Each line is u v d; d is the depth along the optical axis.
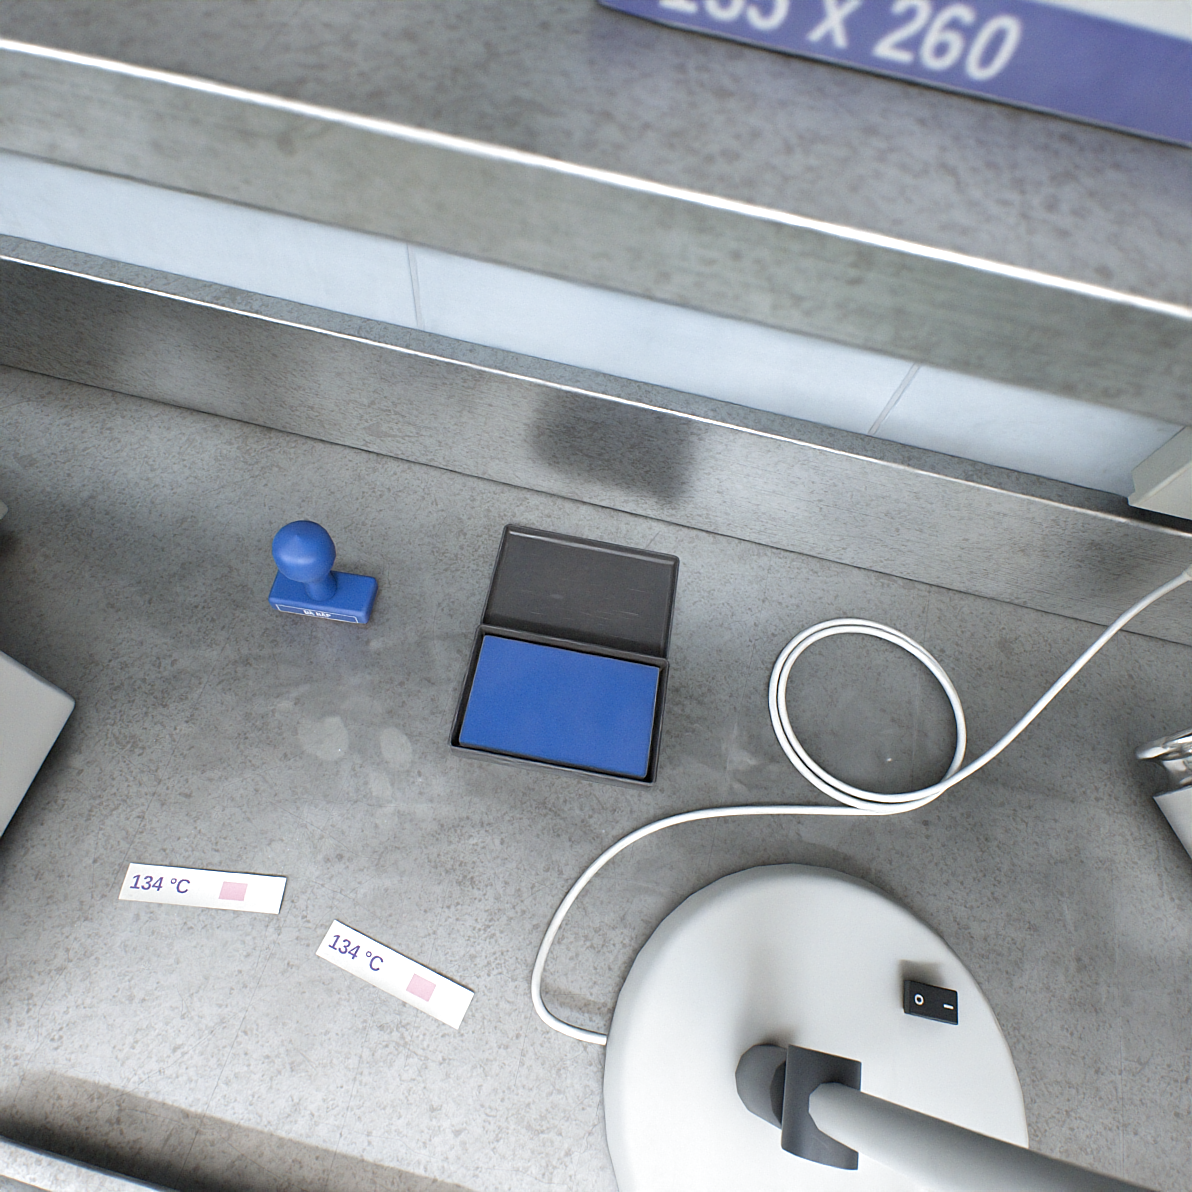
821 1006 0.326
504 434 0.430
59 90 0.107
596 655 0.419
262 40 0.108
